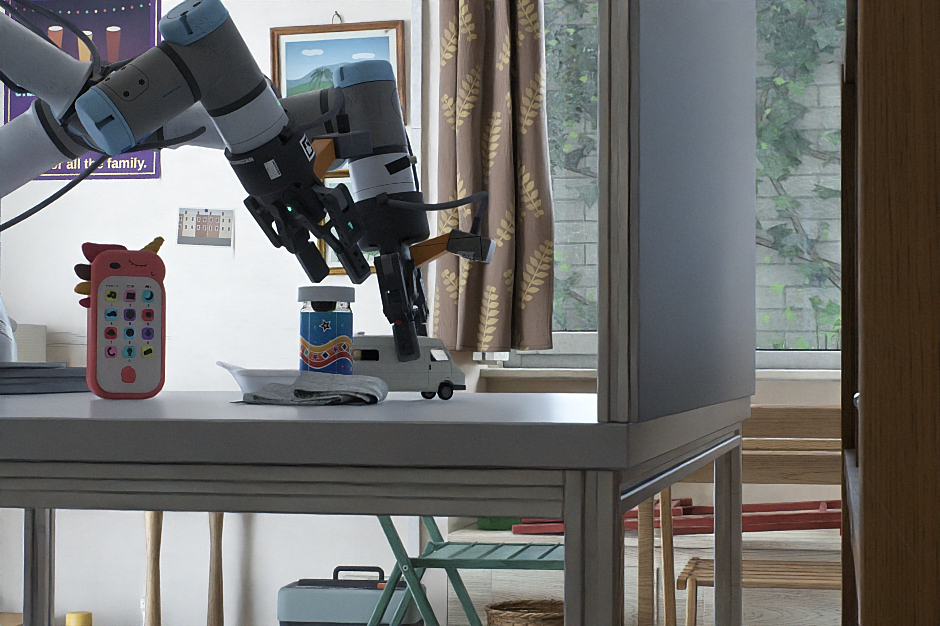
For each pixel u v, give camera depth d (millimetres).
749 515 4627
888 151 512
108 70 1806
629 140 1198
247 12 4888
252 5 4887
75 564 4929
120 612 4904
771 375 5035
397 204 1927
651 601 4492
